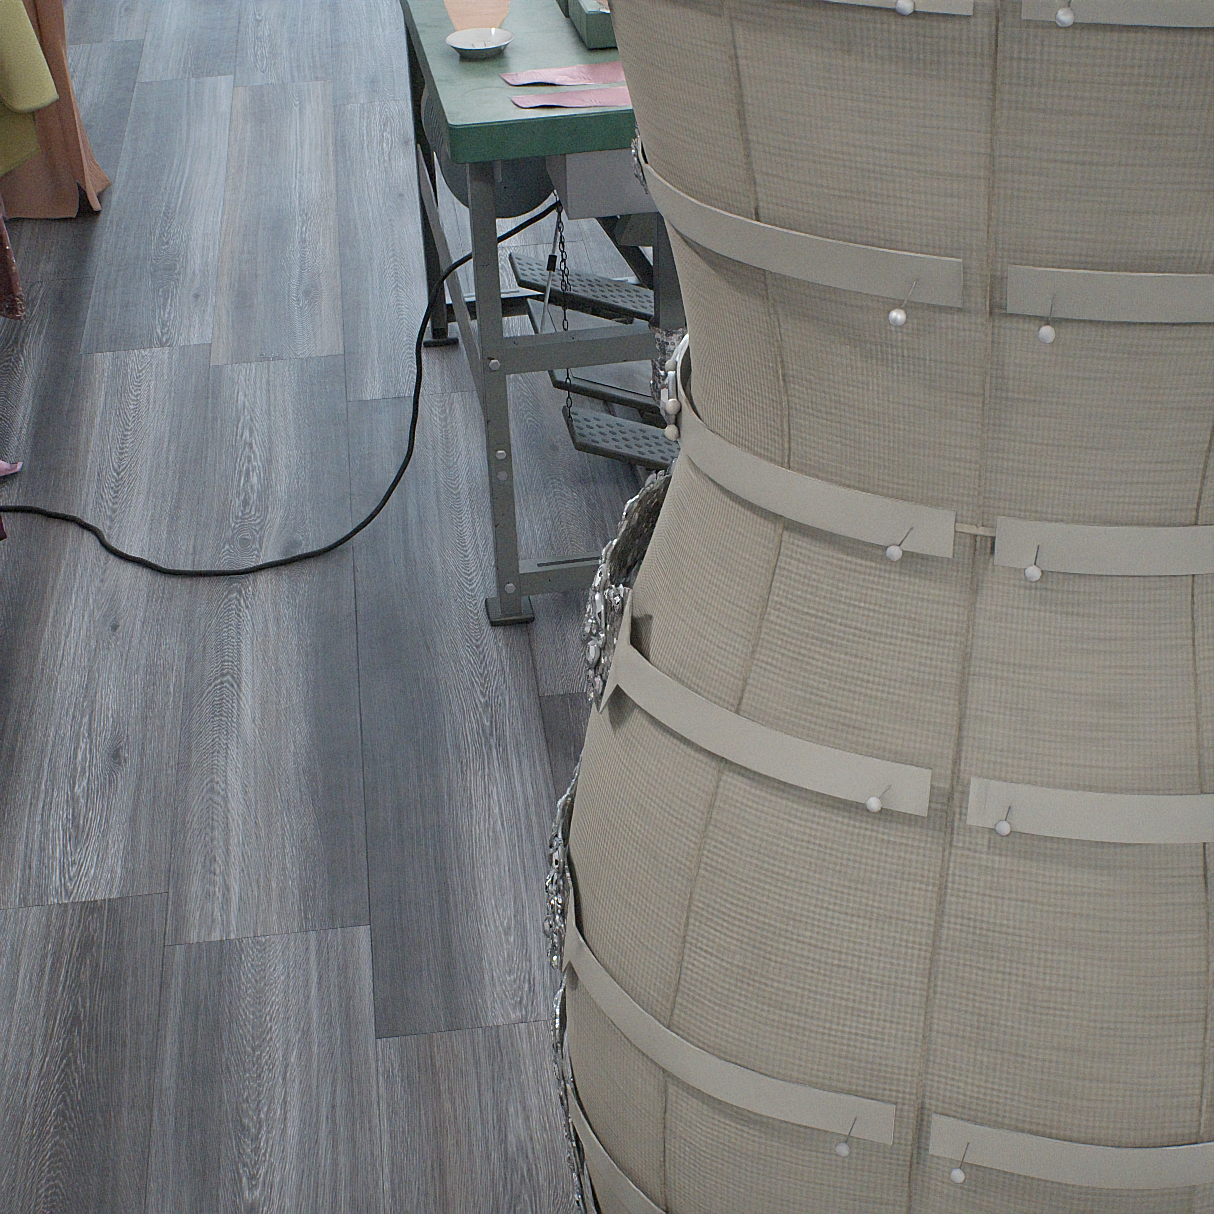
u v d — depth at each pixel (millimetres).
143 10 5384
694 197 614
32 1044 2203
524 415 3381
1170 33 517
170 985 2274
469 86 2418
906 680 640
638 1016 718
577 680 2740
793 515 638
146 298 3829
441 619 2876
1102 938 644
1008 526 606
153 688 2759
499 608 2870
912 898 658
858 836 660
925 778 641
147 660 2816
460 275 3864
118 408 3455
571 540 3043
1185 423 585
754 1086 691
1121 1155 656
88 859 2462
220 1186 2029
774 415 634
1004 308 575
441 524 3095
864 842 659
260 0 5417
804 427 628
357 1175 2035
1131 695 622
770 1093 689
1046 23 524
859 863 662
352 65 4932
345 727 2669
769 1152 705
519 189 3021
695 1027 706
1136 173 541
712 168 599
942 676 635
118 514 3155
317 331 3680
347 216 4130
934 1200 692
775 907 679
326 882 2412
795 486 633
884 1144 689
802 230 588
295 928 2346
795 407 626
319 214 4144
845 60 550
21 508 3170
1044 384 584
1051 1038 656
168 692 2750
